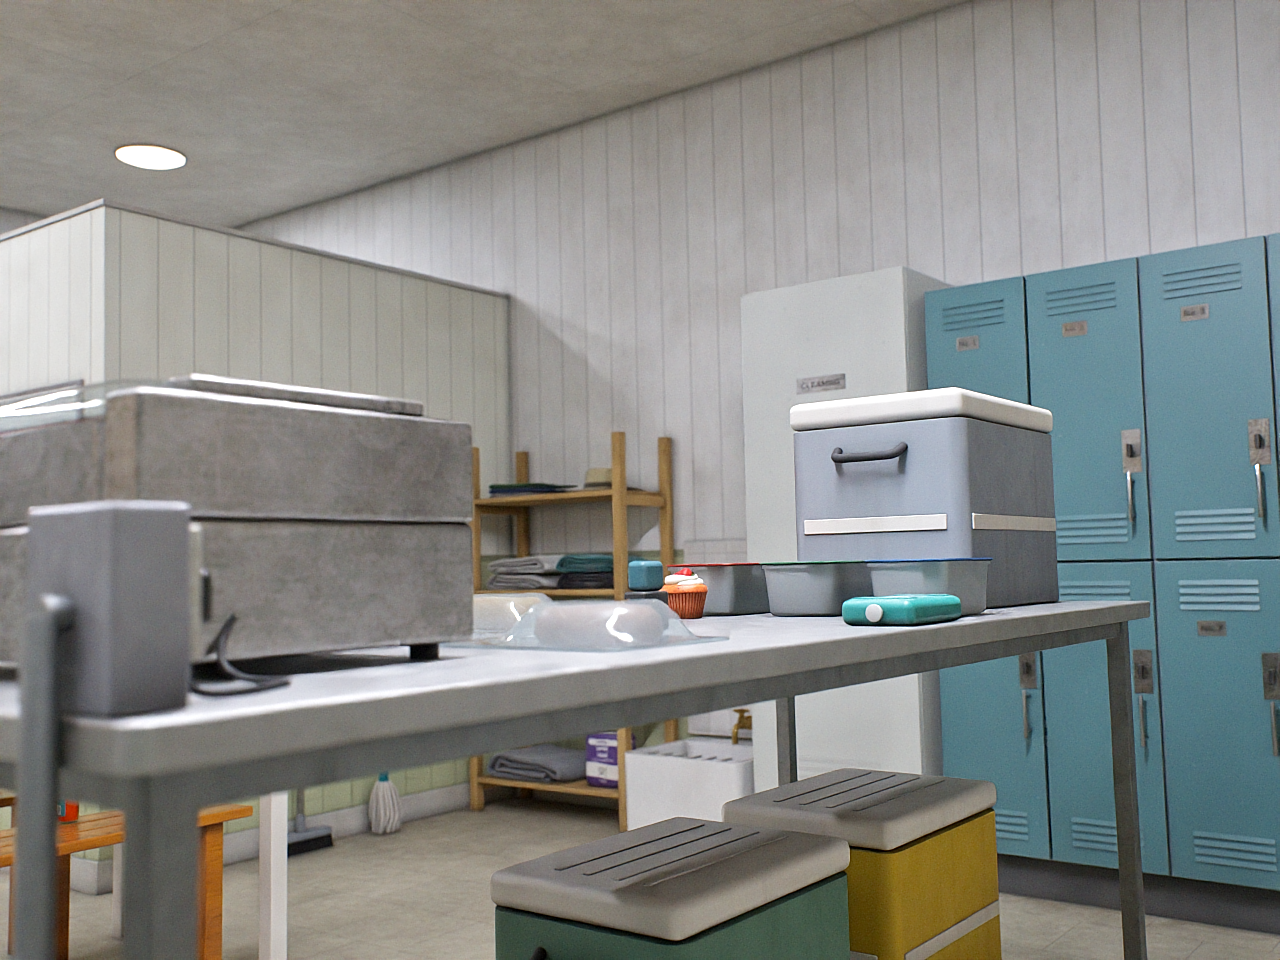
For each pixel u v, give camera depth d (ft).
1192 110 12.608
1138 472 11.334
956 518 6.518
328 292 15.690
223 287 14.483
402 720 2.774
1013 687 11.951
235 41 14.738
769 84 15.693
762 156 15.710
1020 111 13.690
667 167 16.622
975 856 7.114
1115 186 13.033
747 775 13.756
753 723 13.515
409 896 12.432
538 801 17.326
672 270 16.498
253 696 2.729
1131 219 12.919
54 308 13.937
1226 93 12.422
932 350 12.603
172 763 2.328
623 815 15.191
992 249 13.813
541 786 16.019
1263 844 10.601
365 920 11.620
